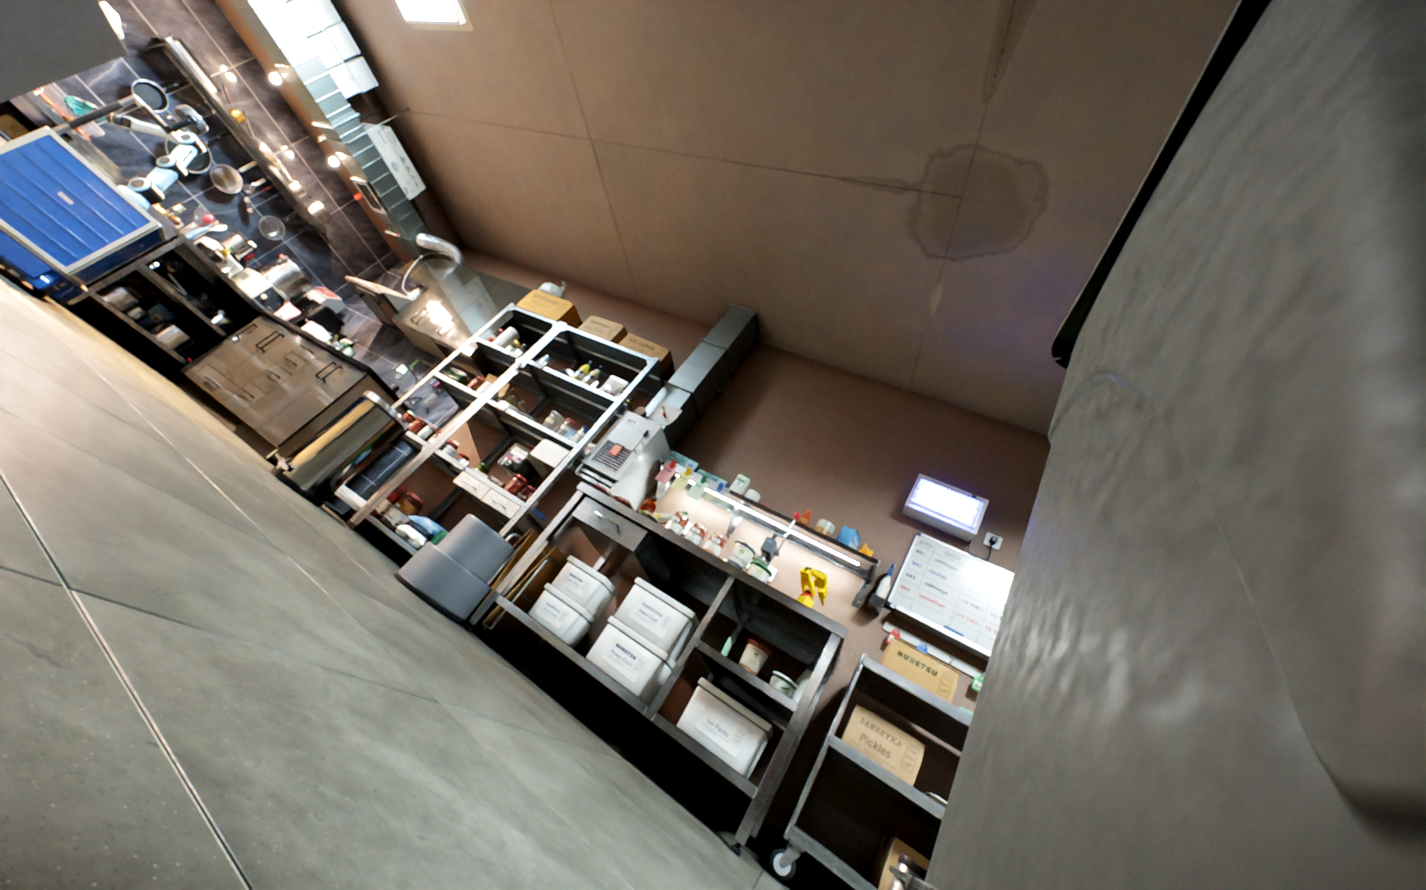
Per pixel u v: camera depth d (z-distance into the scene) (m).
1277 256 0.213
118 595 0.498
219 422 3.605
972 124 2.239
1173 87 1.823
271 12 3.549
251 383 3.821
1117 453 0.315
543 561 2.744
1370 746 0.099
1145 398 0.288
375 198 4.544
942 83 2.190
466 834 0.539
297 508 2.134
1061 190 2.237
